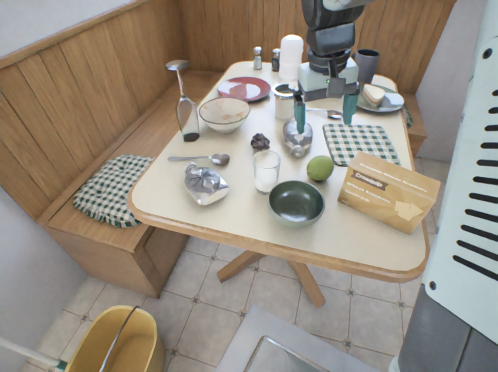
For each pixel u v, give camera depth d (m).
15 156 0.857
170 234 1.162
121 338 1.062
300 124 0.519
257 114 0.877
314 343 0.569
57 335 1.111
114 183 1.054
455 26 1.287
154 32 1.421
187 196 0.638
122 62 1.244
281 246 0.540
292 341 0.573
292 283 1.260
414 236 0.545
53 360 0.899
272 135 0.796
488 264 0.098
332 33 0.383
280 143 0.768
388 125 0.823
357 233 0.555
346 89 0.459
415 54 1.415
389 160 0.703
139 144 1.278
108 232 0.931
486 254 0.099
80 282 1.276
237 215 0.596
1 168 0.821
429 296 0.125
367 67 0.945
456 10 1.242
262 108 0.903
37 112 0.900
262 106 0.912
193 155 0.741
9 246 0.908
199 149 0.759
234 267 1.243
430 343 0.121
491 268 0.097
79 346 0.870
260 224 0.578
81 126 1.095
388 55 1.461
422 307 0.128
